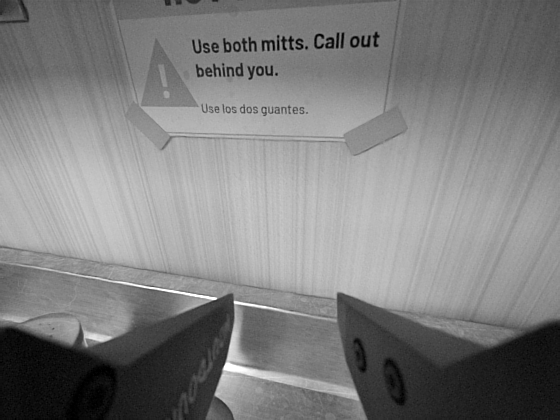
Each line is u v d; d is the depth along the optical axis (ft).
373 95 0.632
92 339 1.134
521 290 0.771
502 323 0.834
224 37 0.648
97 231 1.060
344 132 0.683
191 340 0.217
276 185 0.797
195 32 0.657
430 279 0.822
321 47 0.613
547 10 0.508
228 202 0.861
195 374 0.223
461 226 0.728
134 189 0.924
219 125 0.749
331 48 0.609
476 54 0.560
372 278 0.868
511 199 0.669
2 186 1.067
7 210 1.126
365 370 0.232
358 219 0.786
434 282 0.823
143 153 0.851
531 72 0.553
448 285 0.817
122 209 0.978
